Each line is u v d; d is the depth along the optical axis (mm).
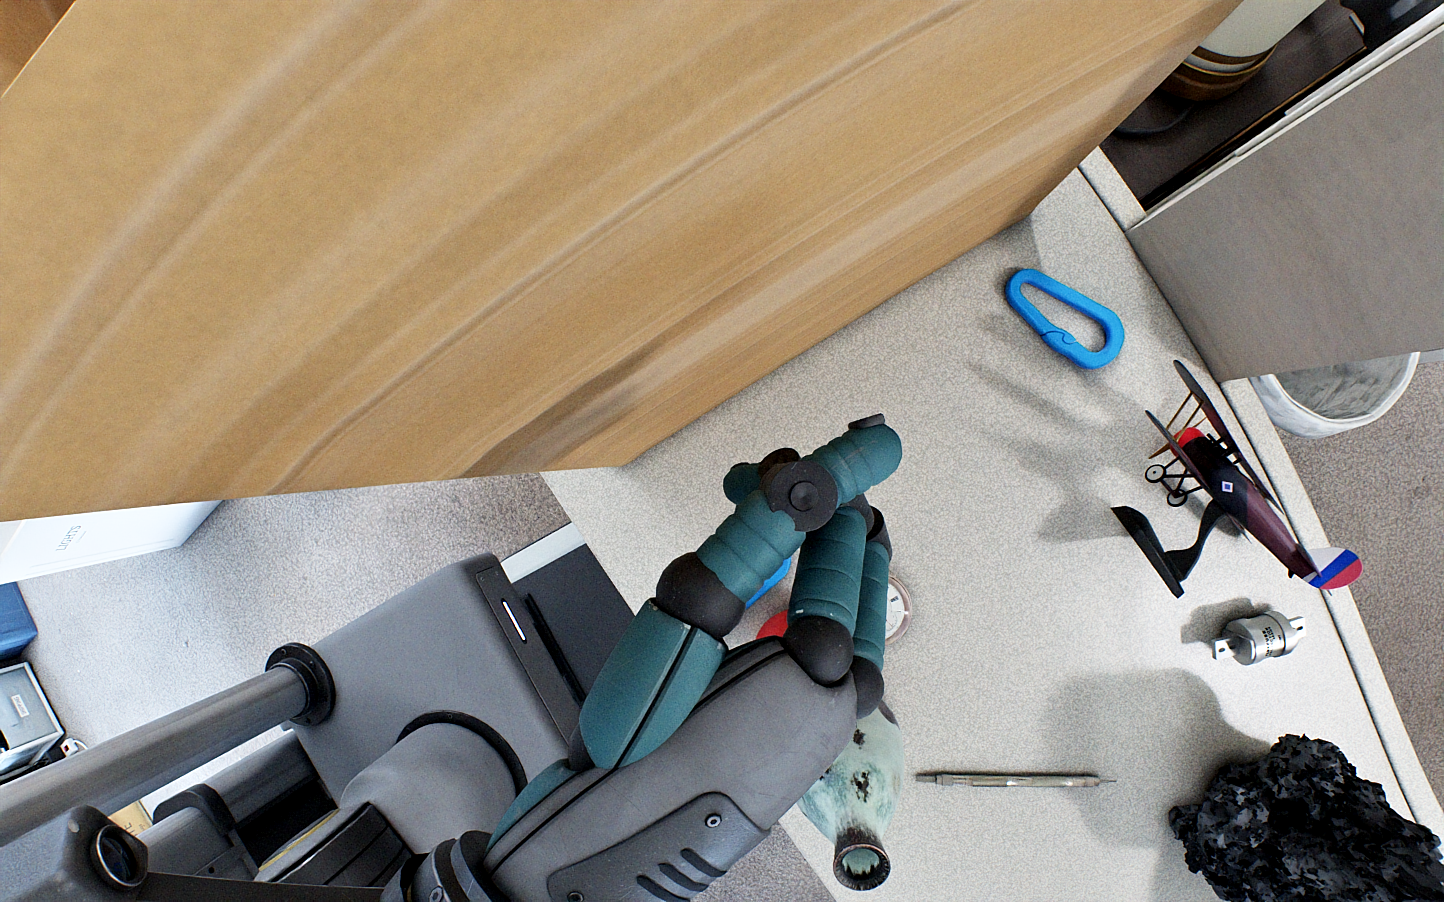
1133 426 314
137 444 67
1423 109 136
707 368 236
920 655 346
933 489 336
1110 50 125
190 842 401
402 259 69
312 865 316
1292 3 275
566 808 101
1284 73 368
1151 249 293
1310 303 214
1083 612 328
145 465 72
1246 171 206
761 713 100
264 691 466
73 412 54
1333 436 1052
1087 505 322
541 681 520
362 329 77
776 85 77
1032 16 91
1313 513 298
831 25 70
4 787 269
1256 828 256
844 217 150
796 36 69
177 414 68
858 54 79
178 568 1564
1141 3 105
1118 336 304
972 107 121
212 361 63
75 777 300
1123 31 116
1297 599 304
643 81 63
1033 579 331
